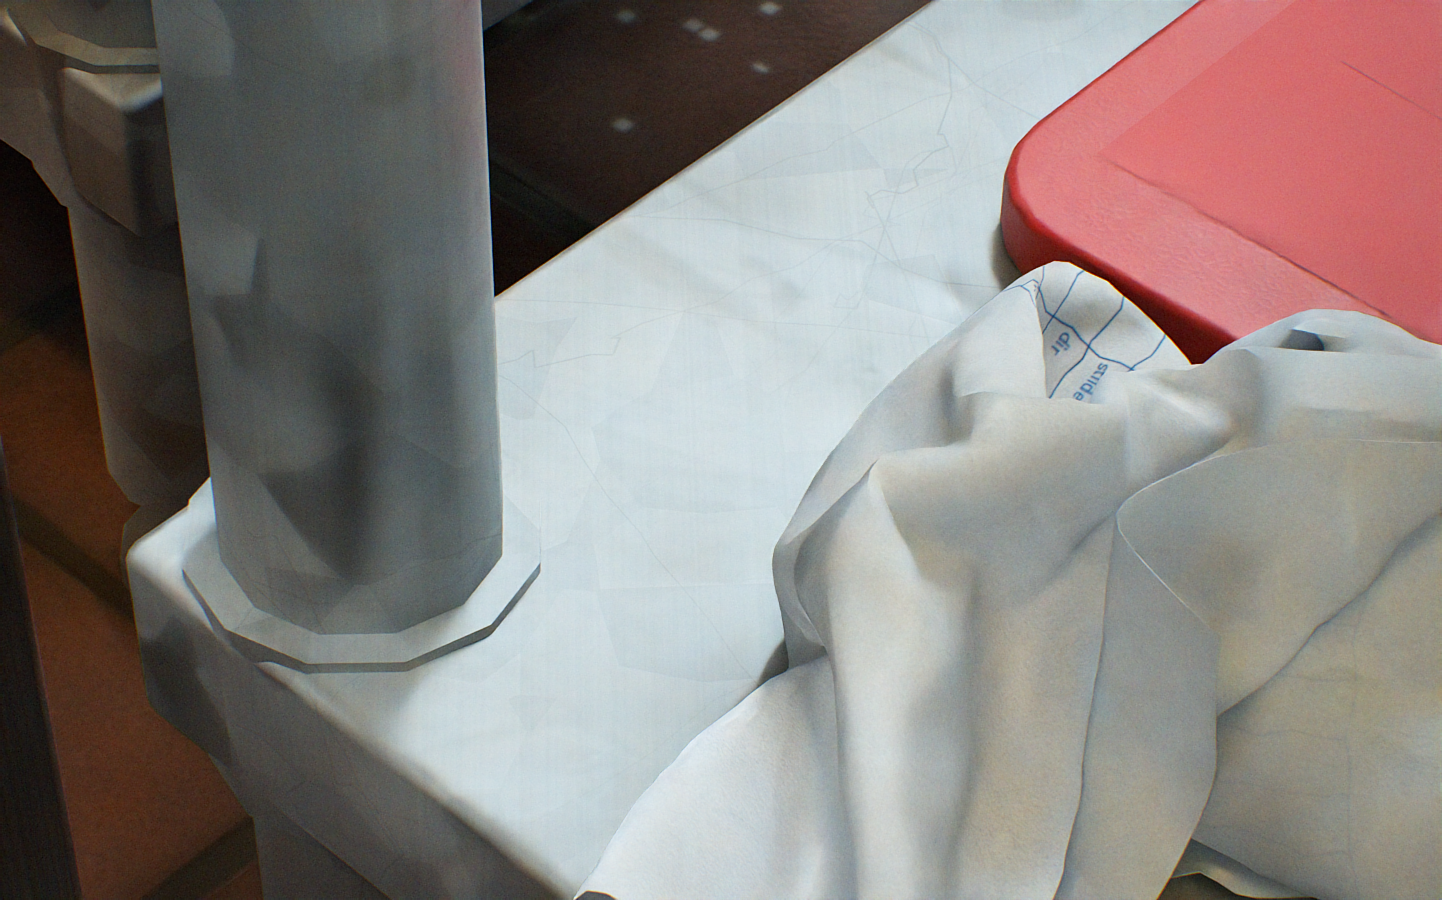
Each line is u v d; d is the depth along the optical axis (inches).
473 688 19.33
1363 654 17.70
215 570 19.81
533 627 19.65
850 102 22.91
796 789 18.19
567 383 21.03
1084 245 21.18
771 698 18.40
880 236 21.99
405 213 17.55
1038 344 18.07
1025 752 18.26
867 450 18.54
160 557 19.99
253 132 17.08
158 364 29.15
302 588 19.28
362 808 19.56
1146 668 16.95
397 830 19.39
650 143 36.12
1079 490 17.68
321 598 19.28
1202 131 21.92
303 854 21.00
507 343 21.27
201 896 29.24
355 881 20.97
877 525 17.54
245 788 20.44
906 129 22.72
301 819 20.21
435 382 18.42
